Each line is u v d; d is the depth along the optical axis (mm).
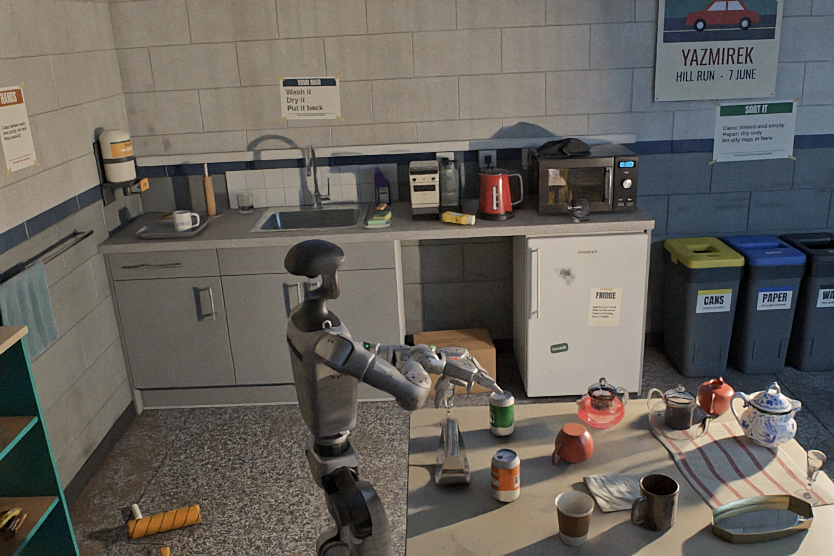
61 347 2931
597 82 3629
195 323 3461
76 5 3168
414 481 1761
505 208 3366
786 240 3762
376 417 3510
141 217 3771
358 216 3721
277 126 3707
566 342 3444
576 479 1736
